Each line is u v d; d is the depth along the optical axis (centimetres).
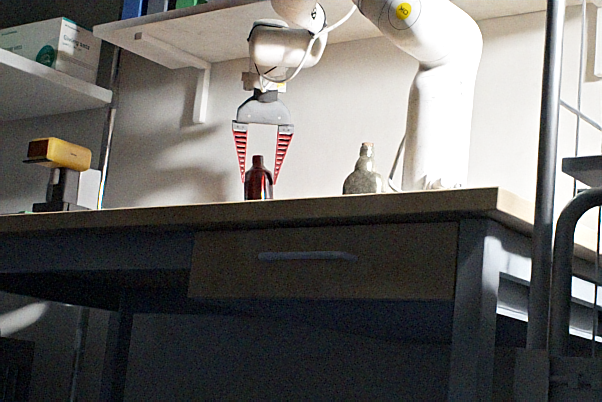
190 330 252.4
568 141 206.0
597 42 204.4
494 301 137.2
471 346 134.4
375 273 145.3
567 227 121.1
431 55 161.8
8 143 306.8
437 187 155.0
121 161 277.8
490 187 133.9
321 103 243.1
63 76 263.8
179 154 266.1
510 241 142.9
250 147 252.9
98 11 295.3
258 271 157.3
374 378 220.6
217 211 159.6
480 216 137.5
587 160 123.2
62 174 210.3
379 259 145.4
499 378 204.5
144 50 260.9
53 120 297.2
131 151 276.4
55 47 269.6
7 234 190.6
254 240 158.9
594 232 154.9
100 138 284.4
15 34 280.1
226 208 158.7
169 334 256.1
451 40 160.9
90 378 268.6
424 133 160.4
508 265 142.2
